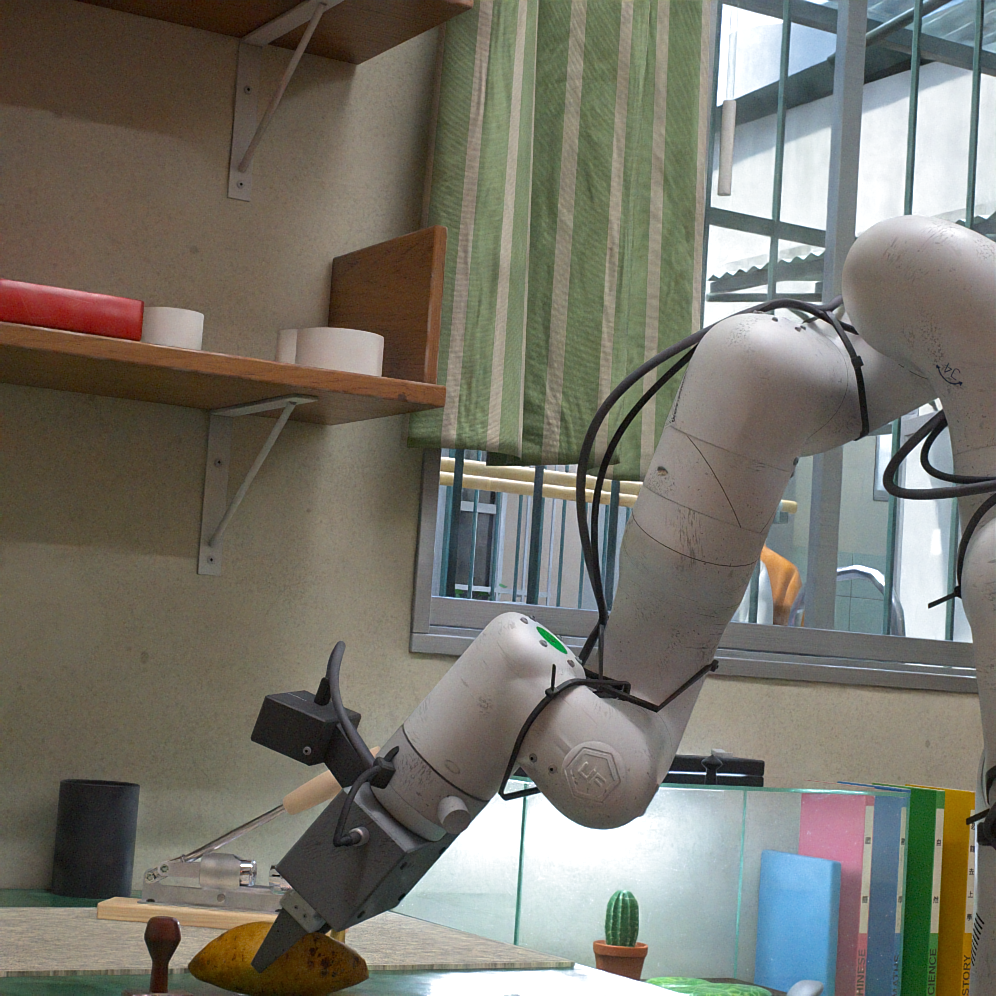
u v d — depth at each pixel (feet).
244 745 6.690
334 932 5.034
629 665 4.547
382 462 6.976
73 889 6.124
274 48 6.837
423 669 7.023
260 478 6.753
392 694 6.962
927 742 8.114
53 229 6.439
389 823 4.316
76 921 5.489
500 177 6.720
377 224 7.001
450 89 6.828
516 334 6.770
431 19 6.435
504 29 6.750
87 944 5.075
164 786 6.550
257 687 6.720
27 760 6.335
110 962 4.808
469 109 6.770
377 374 6.255
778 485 4.211
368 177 6.991
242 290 6.747
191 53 6.690
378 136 7.016
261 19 6.551
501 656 4.282
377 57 7.025
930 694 8.131
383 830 4.274
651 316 7.389
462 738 4.295
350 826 4.295
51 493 6.404
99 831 6.138
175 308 6.280
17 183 6.388
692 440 4.177
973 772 8.226
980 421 3.919
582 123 7.060
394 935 5.646
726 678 7.647
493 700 4.279
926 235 3.900
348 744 4.451
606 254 6.929
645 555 4.228
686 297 7.320
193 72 6.691
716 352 4.171
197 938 5.318
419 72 7.104
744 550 4.205
